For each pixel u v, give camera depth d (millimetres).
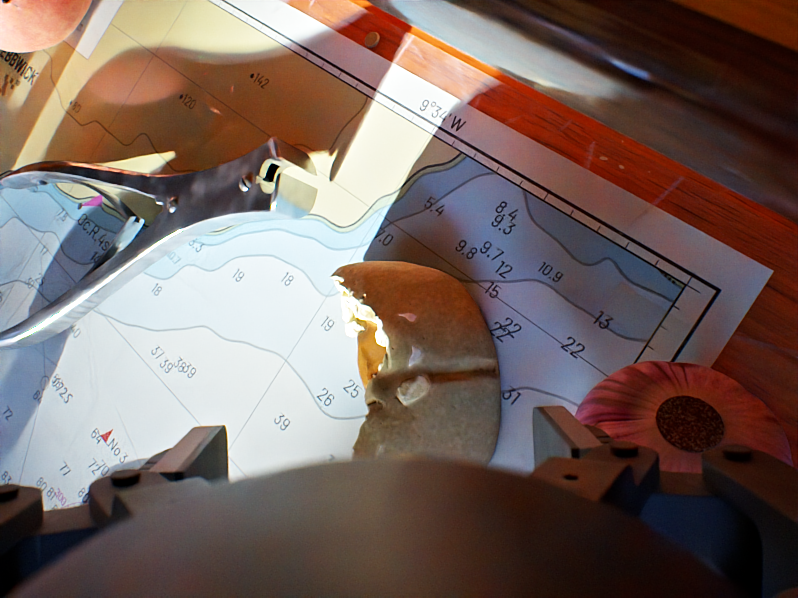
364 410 297
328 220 330
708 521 122
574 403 260
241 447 319
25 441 381
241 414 324
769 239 246
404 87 329
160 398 347
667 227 262
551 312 273
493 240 291
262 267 340
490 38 109
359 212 323
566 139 288
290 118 355
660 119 93
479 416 256
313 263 327
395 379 259
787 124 78
